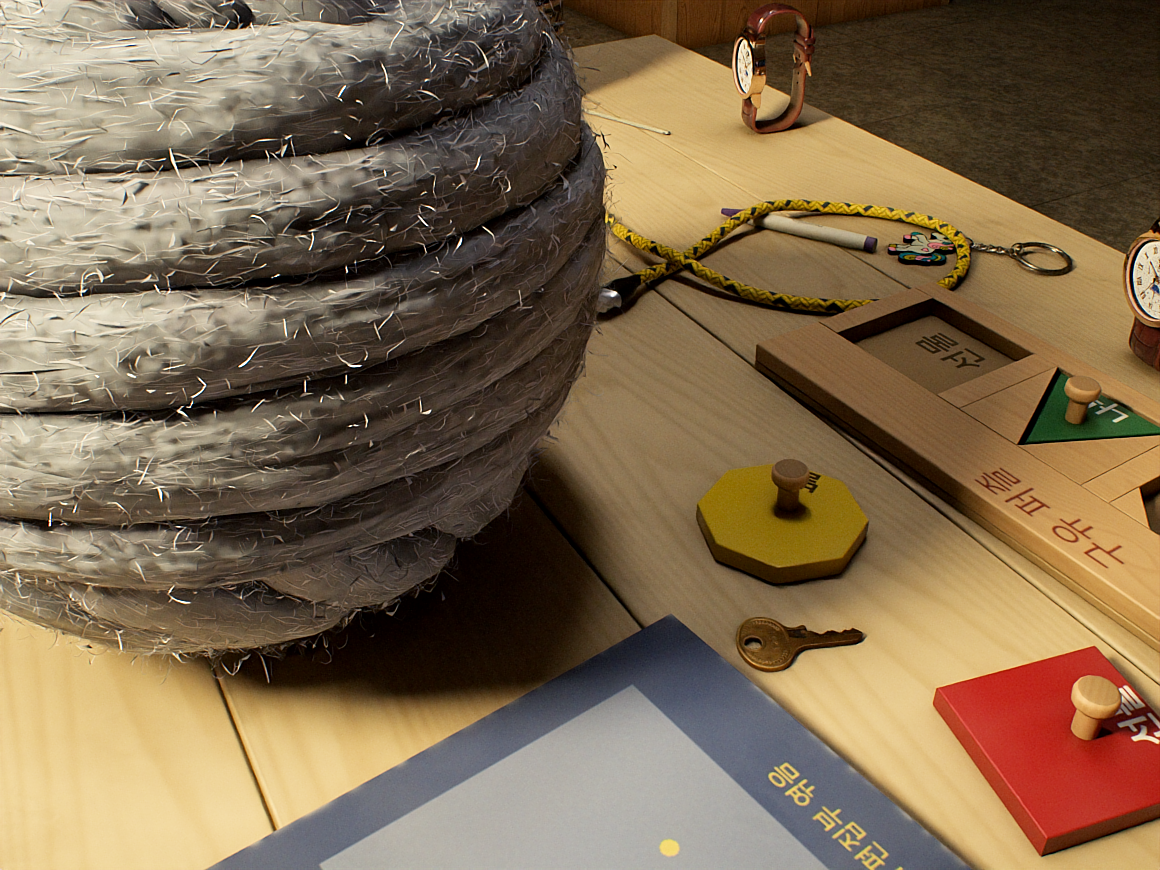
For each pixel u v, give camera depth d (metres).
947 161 2.089
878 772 0.339
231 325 0.249
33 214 0.235
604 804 0.321
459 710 0.362
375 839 0.313
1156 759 0.329
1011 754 0.332
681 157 0.740
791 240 0.636
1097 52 2.634
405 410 0.278
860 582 0.407
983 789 0.333
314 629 0.343
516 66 0.294
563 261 0.311
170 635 0.331
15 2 0.238
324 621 0.344
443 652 0.383
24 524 0.270
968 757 0.342
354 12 0.261
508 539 0.431
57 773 0.344
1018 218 0.656
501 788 0.326
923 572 0.411
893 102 2.357
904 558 0.417
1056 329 0.551
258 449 0.264
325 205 0.252
